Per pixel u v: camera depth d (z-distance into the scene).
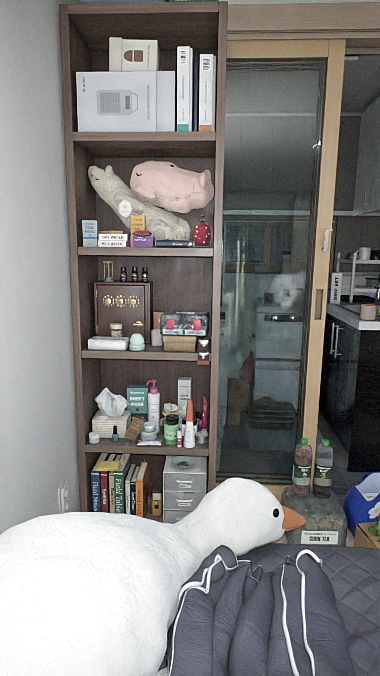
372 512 1.825
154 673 0.847
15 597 0.711
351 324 2.410
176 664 0.856
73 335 1.663
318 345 1.934
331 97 1.735
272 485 2.083
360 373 2.342
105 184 1.675
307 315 1.966
